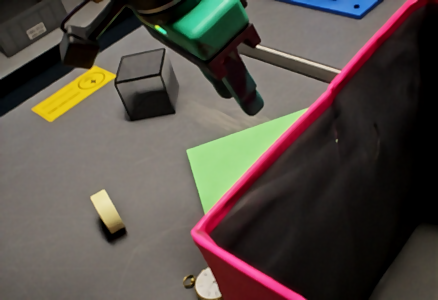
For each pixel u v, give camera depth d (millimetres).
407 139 462
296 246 359
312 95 786
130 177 748
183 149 766
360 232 440
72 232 694
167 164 749
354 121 369
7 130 923
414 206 532
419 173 510
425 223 555
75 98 946
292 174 326
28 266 668
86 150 822
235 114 797
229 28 375
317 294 411
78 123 884
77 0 3056
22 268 668
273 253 339
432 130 475
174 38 397
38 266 664
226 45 383
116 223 647
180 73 923
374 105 392
